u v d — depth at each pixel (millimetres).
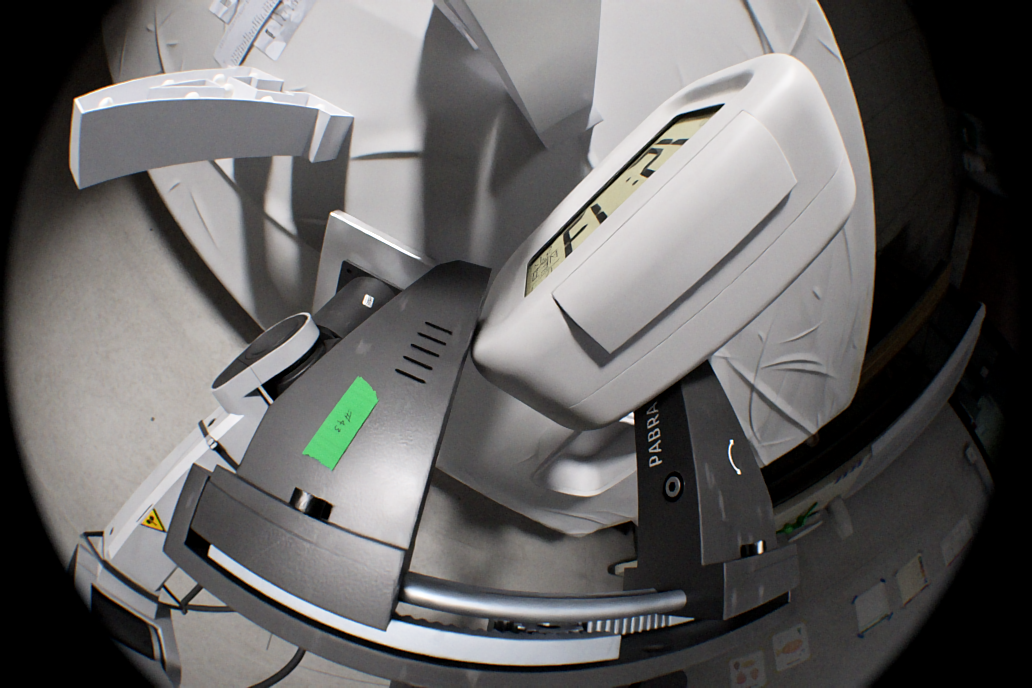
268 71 168
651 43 157
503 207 248
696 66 161
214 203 244
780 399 352
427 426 51
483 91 194
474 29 78
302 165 228
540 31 73
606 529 1410
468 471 471
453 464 461
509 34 69
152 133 60
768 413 371
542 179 232
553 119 167
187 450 101
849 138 145
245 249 279
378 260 265
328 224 246
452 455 450
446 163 229
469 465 464
